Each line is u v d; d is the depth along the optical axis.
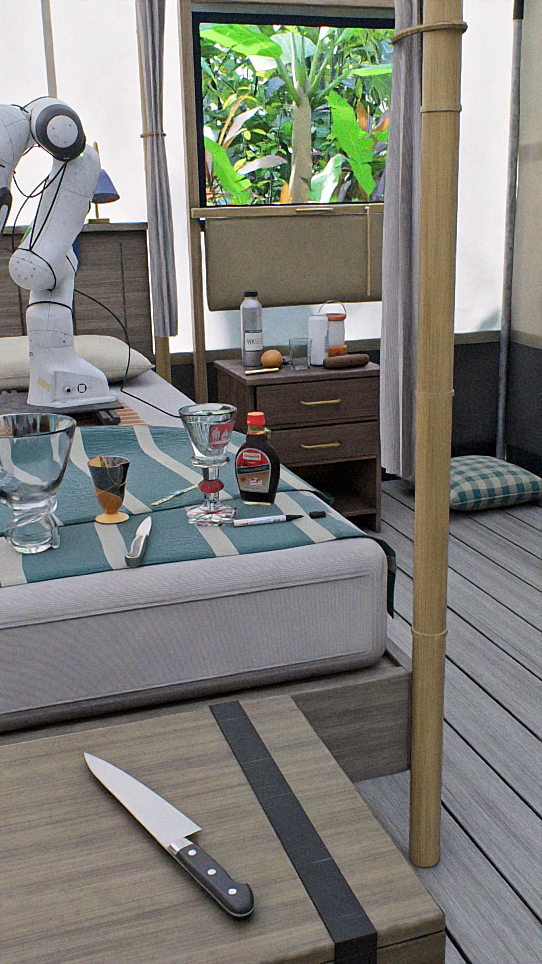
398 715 1.556
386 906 0.888
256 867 0.944
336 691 1.508
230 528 1.591
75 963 0.829
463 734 2.020
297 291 3.417
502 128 3.601
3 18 3.003
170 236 3.113
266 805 1.038
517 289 3.732
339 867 0.941
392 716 1.553
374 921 0.869
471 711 2.110
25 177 3.131
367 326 3.644
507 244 3.679
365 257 3.473
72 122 2.129
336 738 1.530
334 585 1.495
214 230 3.287
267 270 3.372
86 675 1.405
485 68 3.527
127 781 1.073
